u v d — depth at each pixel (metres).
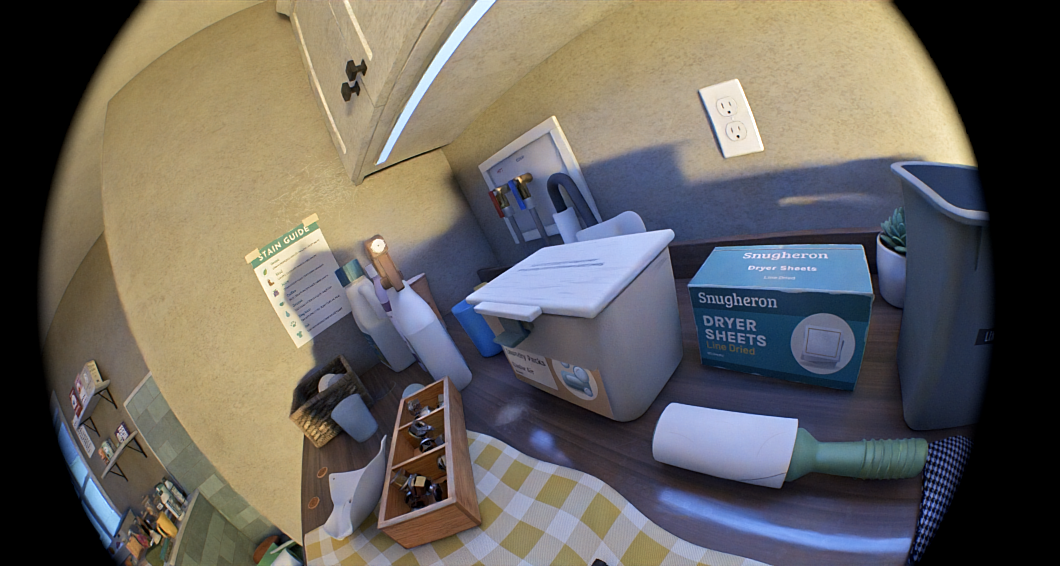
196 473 0.763
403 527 0.196
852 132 0.167
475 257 0.961
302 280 0.656
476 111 0.638
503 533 0.200
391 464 0.276
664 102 0.375
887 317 0.135
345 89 0.356
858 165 0.183
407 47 0.262
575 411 0.307
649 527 0.154
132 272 0.307
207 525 0.615
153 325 0.366
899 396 0.081
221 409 0.495
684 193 0.446
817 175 0.250
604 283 0.213
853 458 0.076
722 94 0.296
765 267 0.198
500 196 0.736
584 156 0.553
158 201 0.353
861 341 0.114
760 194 0.343
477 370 0.491
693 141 0.381
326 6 0.295
